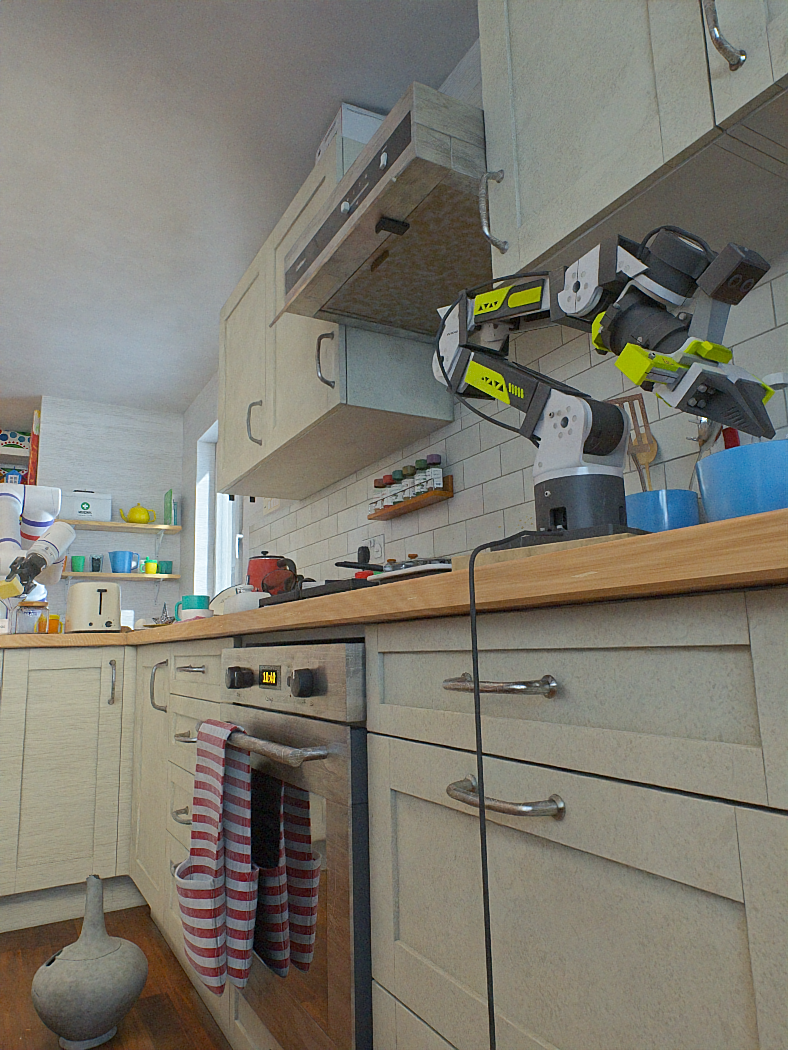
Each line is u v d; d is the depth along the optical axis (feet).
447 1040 2.418
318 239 4.859
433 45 6.166
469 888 2.385
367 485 7.399
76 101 6.673
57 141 7.184
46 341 11.728
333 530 8.087
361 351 5.691
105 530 14.194
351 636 3.377
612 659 1.897
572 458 2.379
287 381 6.665
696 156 2.809
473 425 5.784
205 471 14.182
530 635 2.154
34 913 7.275
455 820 2.479
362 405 5.612
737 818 1.528
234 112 6.866
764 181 2.976
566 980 1.973
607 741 1.862
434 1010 2.476
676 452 4.015
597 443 2.414
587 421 2.354
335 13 5.828
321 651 3.292
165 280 9.920
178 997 5.669
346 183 4.499
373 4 5.756
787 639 1.456
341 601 3.034
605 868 1.875
